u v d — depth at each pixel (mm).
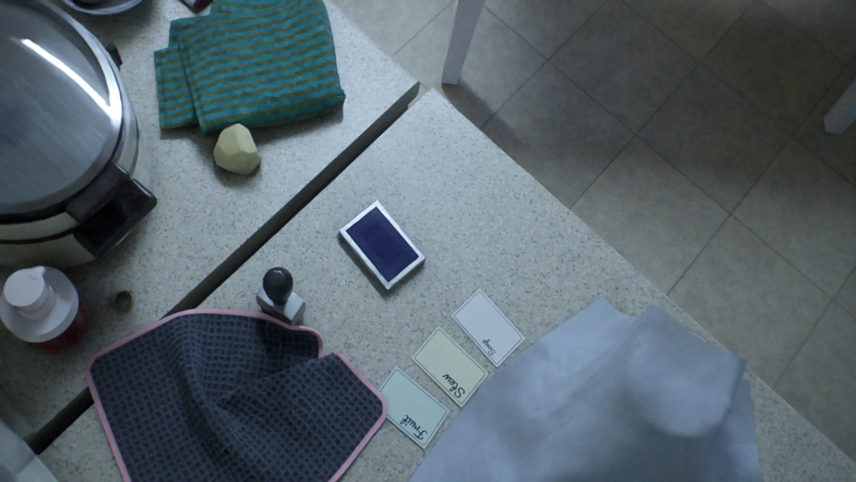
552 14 2246
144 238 903
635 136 2118
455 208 960
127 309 866
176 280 888
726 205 2066
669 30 2267
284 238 921
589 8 2268
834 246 2053
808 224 2070
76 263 846
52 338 780
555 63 2182
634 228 2012
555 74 2168
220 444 806
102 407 826
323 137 978
